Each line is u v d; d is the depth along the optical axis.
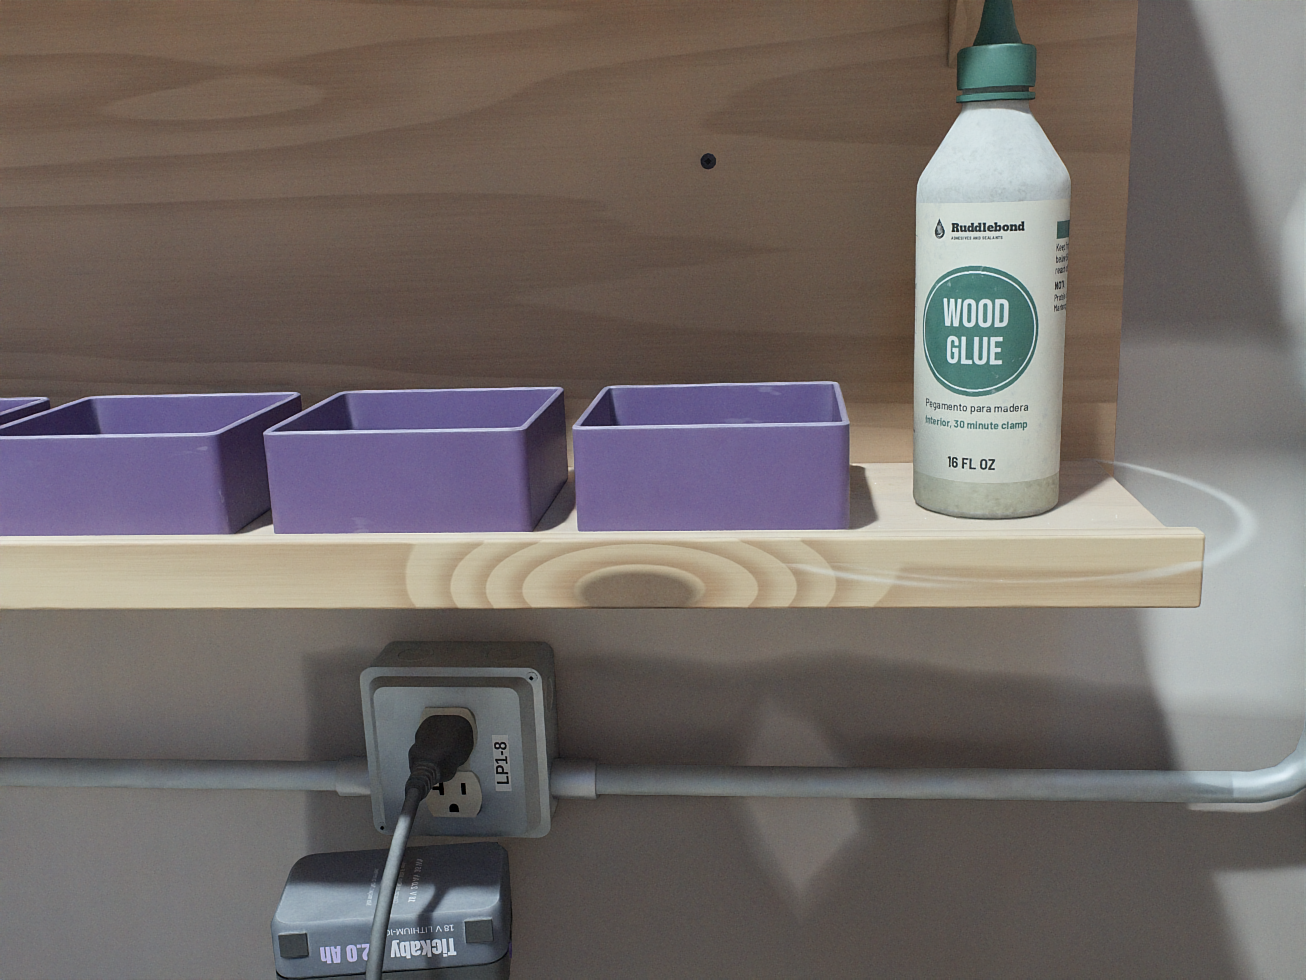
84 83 0.681
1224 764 0.730
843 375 0.679
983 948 0.773
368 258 0.689
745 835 0.771
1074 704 0.730
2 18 0.677
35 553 0.550
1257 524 0.694
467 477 0.565
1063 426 0.674
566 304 0.684
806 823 0.764
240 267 0.697
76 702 0.793
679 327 0.681
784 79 0.645
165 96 0.679
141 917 0.826
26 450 0.583
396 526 0.574
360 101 0.669
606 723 0.762
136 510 0.585
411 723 0.713
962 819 0.754
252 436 0.612
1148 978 0.767
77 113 0.686
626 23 0.647
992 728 0.738
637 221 0.670
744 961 0.791
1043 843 0.752
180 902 0.820
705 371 0.686
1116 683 0.724
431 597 0.537
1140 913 0.757
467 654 0.736
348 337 0.701
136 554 0.545
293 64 0.668
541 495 0.595
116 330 0.713
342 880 0.678
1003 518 0.570
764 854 0.772
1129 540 0.501
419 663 0.725
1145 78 0.646
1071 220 0.648
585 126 0.661
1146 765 0.734
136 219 0.696
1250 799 0.702
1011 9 0.544
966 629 0.725
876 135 0.648
